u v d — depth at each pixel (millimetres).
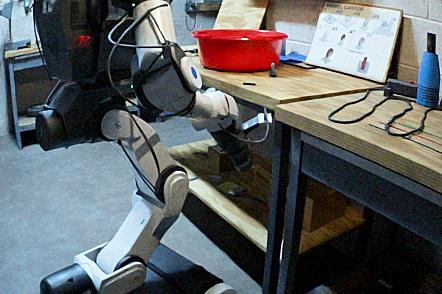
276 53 1505
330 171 957
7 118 3597
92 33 976
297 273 1769
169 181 1336
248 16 2094
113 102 1162
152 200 1441
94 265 1276
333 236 1522
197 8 4302
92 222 2181
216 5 4312
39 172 2801
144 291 1414
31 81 3624
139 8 848
